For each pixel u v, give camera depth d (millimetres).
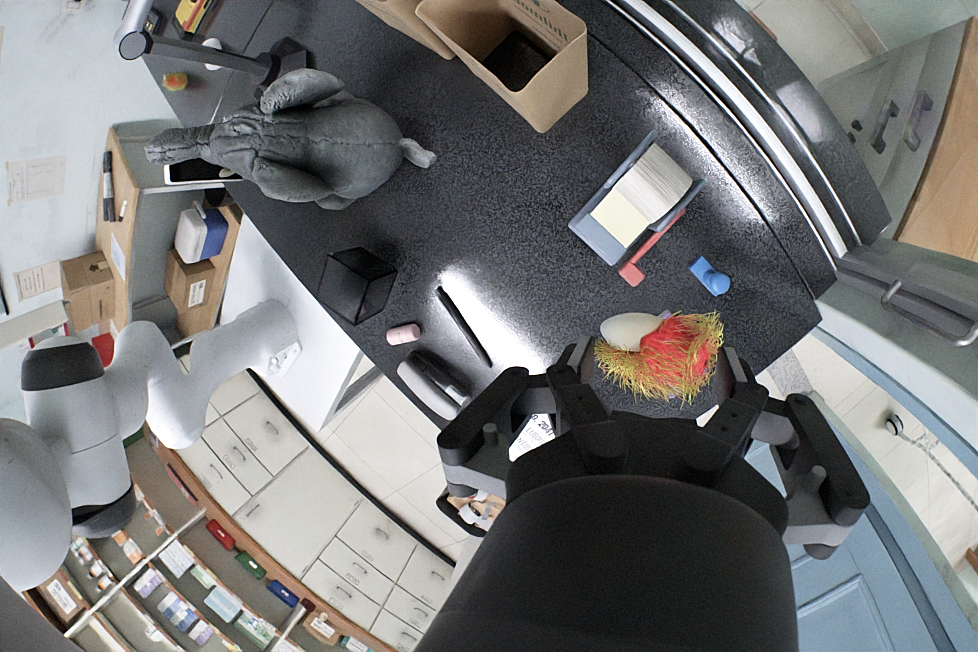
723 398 130
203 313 1911
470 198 435
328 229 510
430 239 469
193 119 522
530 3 237
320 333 719
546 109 311
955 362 124
